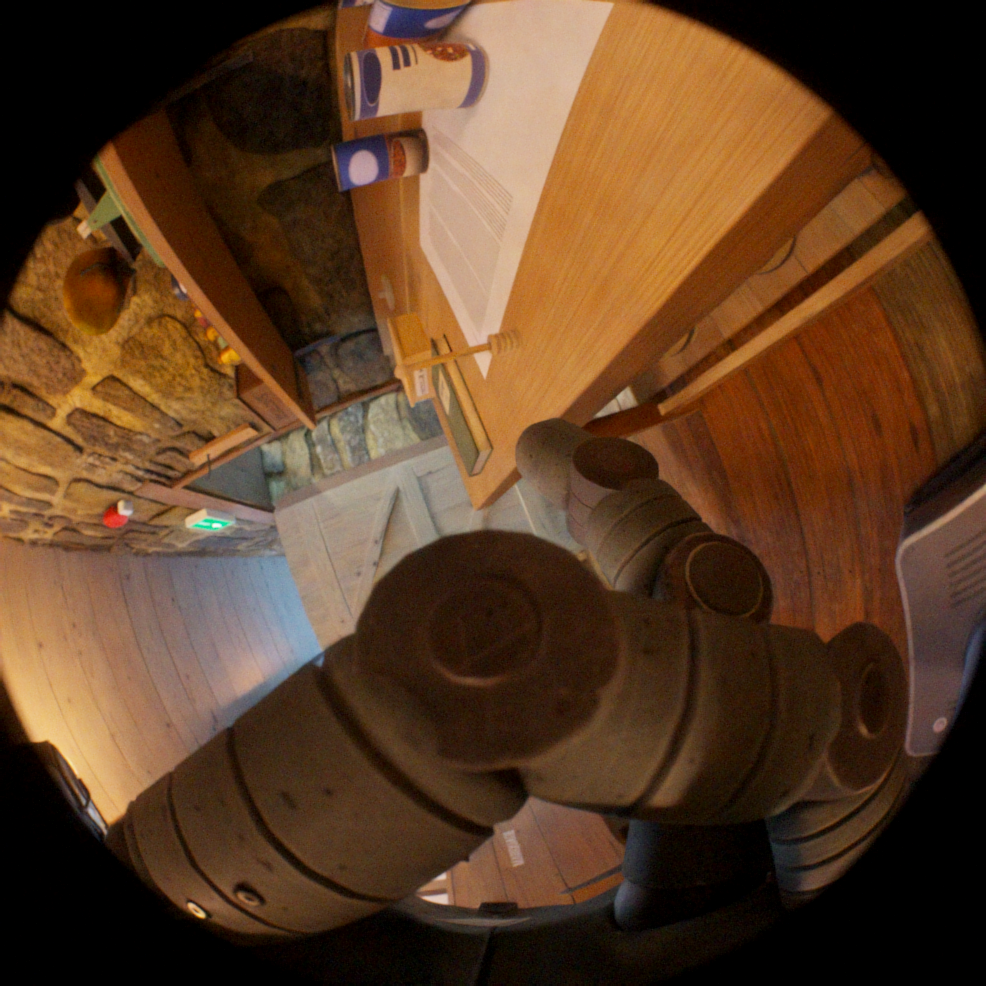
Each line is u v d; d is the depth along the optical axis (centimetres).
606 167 9.0
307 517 204.6
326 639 195.0
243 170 21.6
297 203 35.2
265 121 14.2
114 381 38.0
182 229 18.3
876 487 38.4
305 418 78.2
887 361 25.5
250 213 31.5
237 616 242.0
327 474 218.5
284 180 28.9
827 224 16.7
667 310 12.3
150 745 68.2
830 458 52.7
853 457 44.7
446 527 219.6
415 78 7.4
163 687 108.9
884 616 34.7
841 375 41.4
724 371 62.8
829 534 57.2
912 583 18.1
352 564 206.6
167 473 89.0
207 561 225.6
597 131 7.6
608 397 24.9
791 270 31.2
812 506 62.5
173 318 40.5
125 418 51.3
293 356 75.1
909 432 24.5
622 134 6.8
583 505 10.7
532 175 13.5
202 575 210.4
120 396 43.4
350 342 84.8
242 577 279.0
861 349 32.2
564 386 22.9
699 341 64.3
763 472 79.0
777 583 80.9
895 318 17.9
